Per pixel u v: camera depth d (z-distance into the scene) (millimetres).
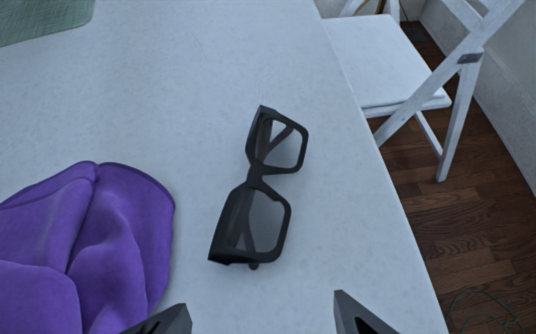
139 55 359
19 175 273
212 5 414
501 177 1130
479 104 1322
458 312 884
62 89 331
